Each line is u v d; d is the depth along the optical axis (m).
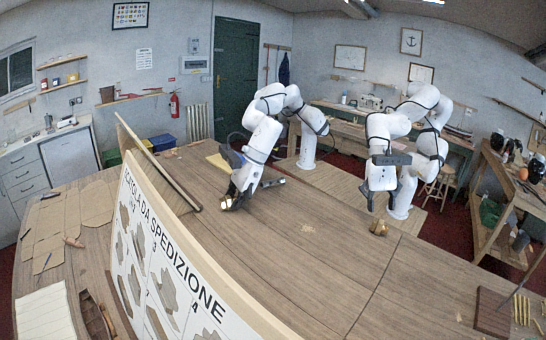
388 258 0.529
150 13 1.797
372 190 0.612
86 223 0.530
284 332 0.115
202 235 0.588
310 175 1.241
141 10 1.686
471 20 1.381
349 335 0.336
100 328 0.248
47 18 0.855
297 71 3.846
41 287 0.260
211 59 2.695
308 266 0.514
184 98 2.631
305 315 0.387
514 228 1.235
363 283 0.459
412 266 0.492
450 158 2.412
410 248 0.558
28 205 0.503
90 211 0.587
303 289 0.450
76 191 0.674
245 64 3.182
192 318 0.168
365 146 1.587
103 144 1.984
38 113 1.208
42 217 0.479
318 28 3.233
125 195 0.325
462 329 0.272
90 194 0.675
